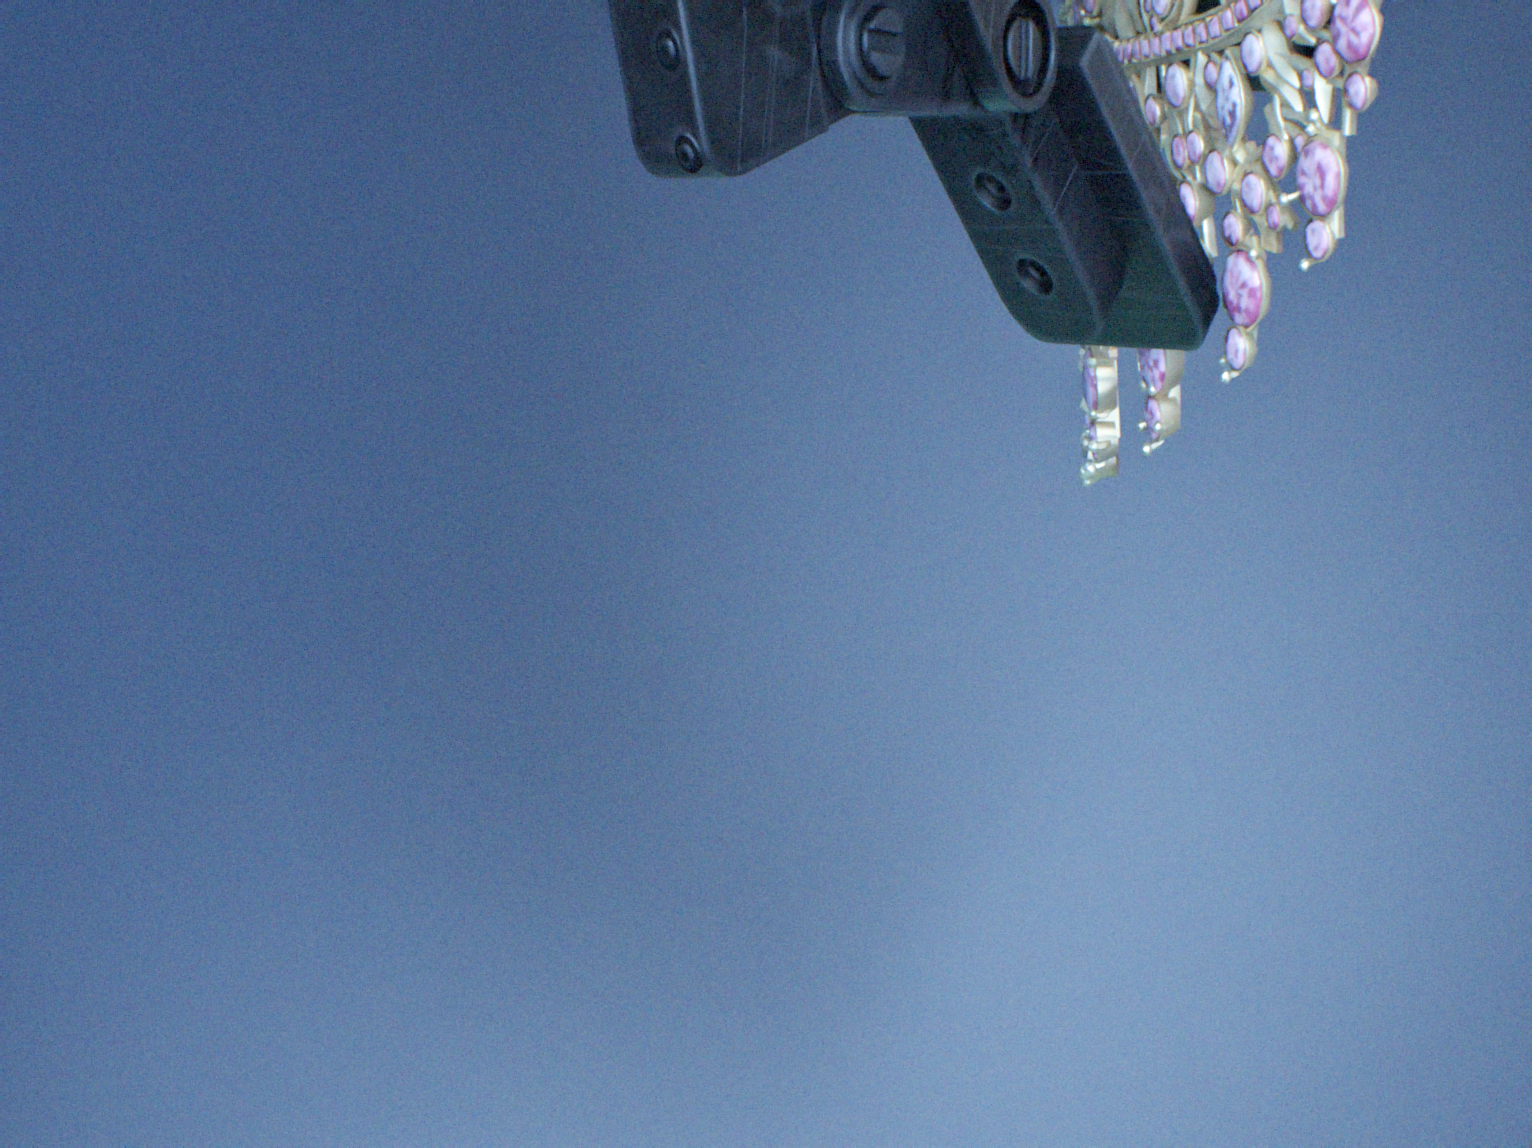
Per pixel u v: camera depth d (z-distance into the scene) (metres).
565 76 0.701
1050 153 0.315
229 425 0.672
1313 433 0.685
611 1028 0.638
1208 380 0.687
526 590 0.665
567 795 0.652
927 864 0.651
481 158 0.694
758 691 0.661
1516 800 0.662
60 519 0.664
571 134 0.697
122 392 0.673
